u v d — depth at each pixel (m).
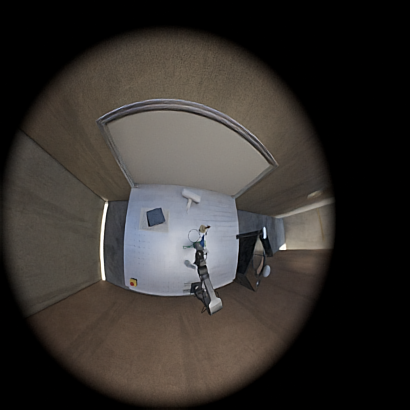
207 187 0.845
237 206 1.496
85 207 0.975
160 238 0.769
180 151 0.474
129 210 0.833
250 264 0.594
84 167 0.556
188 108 0.167
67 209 0.552
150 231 0.781
